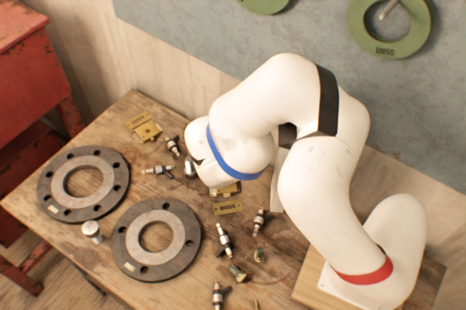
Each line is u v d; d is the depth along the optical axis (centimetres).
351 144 46.7
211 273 80.8
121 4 82.8
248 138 55.9
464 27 47.2
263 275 81.0
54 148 129.5
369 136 68.7
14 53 87.7
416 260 54.2
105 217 86.6
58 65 99.9
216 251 83.4
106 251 82.4
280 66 46.6
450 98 54.8
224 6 66.7
